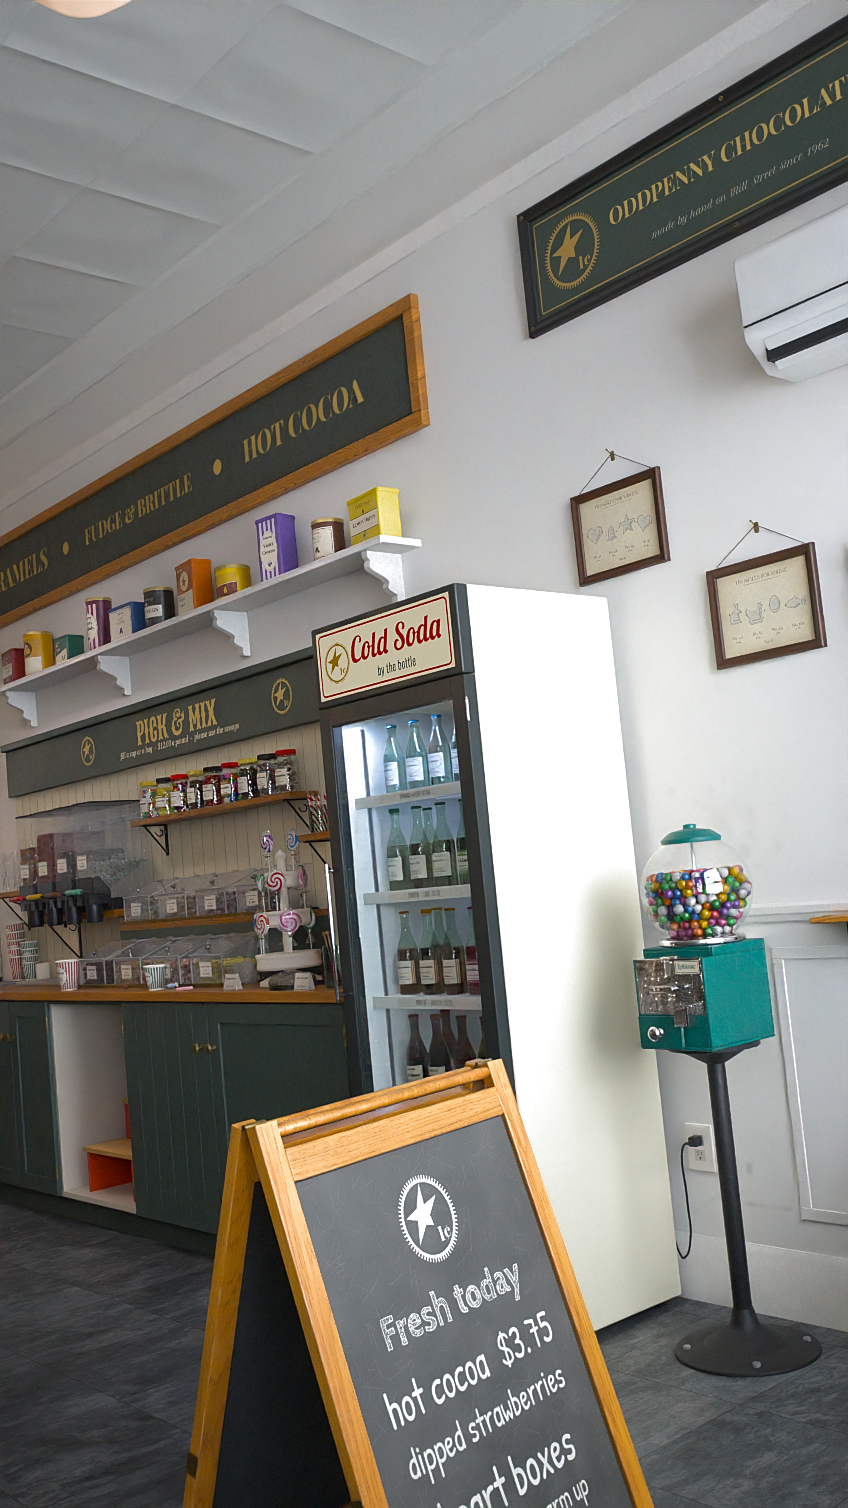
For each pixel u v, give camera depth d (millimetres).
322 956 4731
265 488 5045
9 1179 5551
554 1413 2003
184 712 5430
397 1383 1815
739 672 3513
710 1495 2510
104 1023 5430
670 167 3655
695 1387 3026
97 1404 3268
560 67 3961
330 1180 1880
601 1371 2104
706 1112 3606
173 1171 4581
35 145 4436
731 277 3519
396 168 4500
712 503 3572
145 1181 4721
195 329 5463
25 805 6606
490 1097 2188
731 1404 2914
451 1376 1889
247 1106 4256
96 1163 5195
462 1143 2105
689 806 3638
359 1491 1692
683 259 3610
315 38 4015
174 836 5566
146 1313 3963
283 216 4912
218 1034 4362
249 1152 1851
